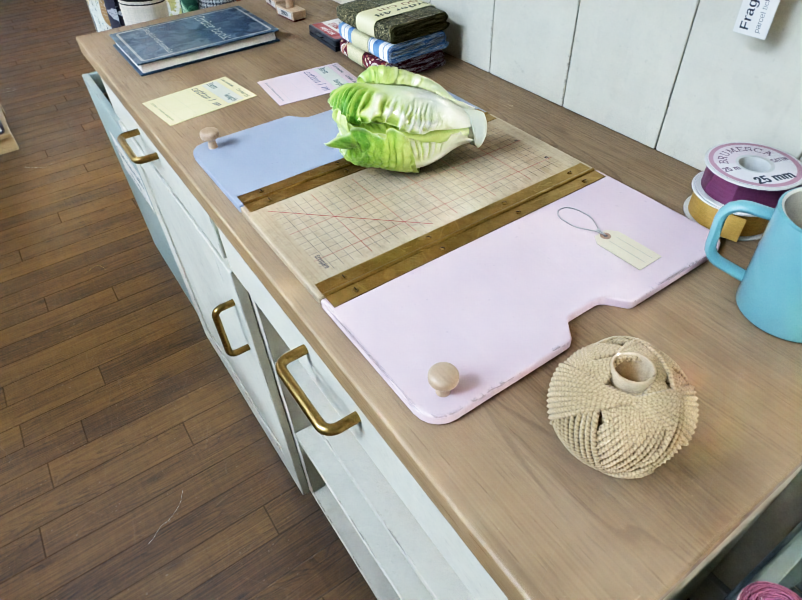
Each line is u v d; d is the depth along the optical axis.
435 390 0.400
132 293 1.800
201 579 1.154
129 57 0.909
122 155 1.559
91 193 2.243
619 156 0.643
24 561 1.194
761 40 0.511
